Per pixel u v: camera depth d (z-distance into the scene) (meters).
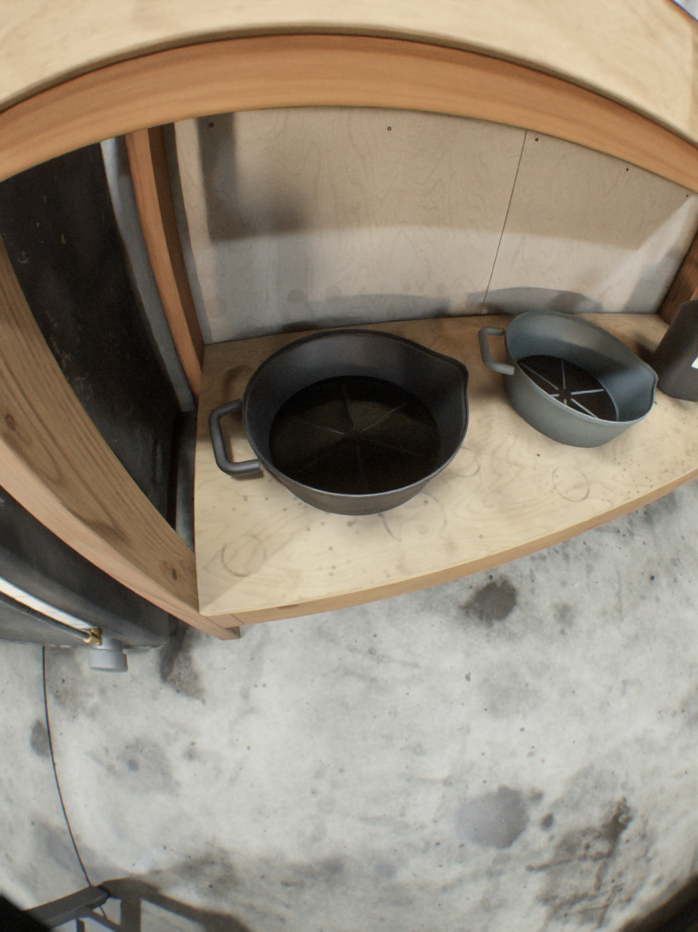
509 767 0.439
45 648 0.452
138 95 0.066
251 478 0.554
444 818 0.375
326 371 0.679
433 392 0.650
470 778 0.428
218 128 0.452
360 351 0.671
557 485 0.592
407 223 0.691
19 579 0.217
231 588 0.438
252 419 0.529
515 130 0.572
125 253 0.551
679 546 0.743
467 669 0.569
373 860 0.312
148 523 0.330
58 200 0.293
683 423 0.729
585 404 0.726
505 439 0.650
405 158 0.585
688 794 0.320
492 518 0.544
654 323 1.046
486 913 0.214
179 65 0.064
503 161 0.623
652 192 0.727
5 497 0.209
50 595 0.253
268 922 0.181
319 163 0.555
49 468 0.179
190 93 0.072
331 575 0.468
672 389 0.770
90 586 0.316
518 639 0.608
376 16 0.060
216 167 0.503
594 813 0.348
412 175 0.614
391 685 0.544
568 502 0.570
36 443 0.168
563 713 0.504
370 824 0.364
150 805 0.312
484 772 0.435
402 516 0.536
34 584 0.229
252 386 0.550
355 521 0.525
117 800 0.296
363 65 0.081
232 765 0.409
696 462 0.650
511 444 0.643
